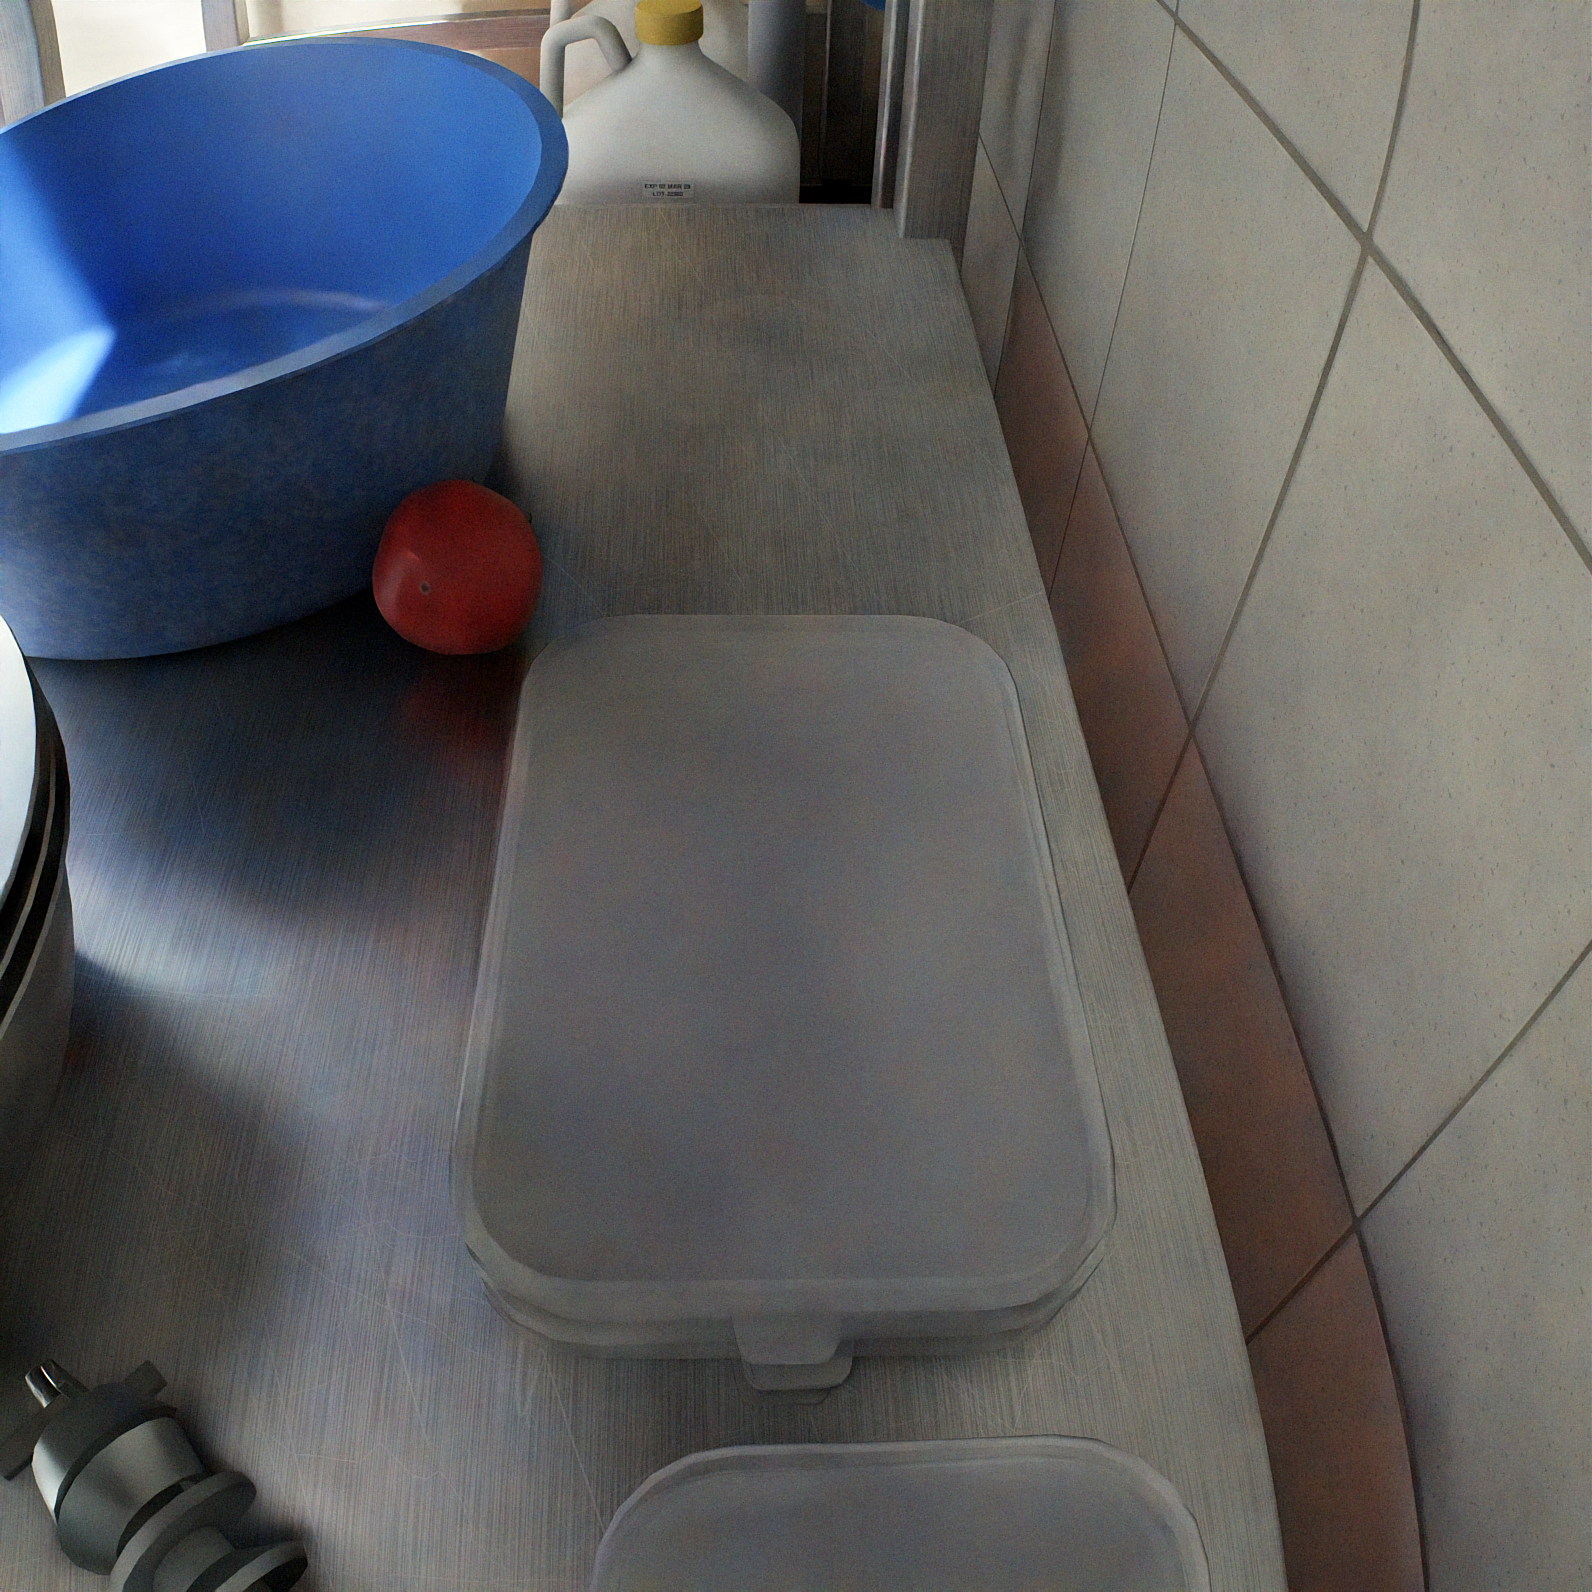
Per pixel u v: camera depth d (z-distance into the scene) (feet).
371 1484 1.007
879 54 3.782
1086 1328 1.101
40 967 0.994
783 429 1.959
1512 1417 0.911
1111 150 1.910
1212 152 1.515
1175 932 1.726
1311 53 1.203
